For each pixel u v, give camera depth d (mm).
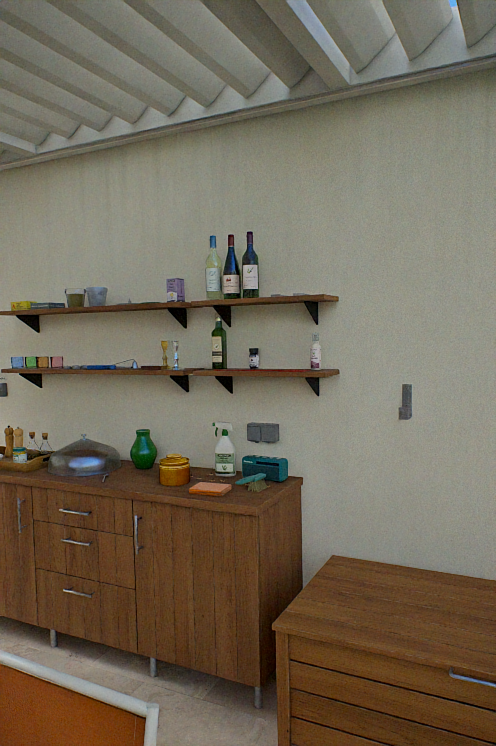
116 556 2564
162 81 2455
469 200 2262
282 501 2463
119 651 2797
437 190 2312
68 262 3196
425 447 2404
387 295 2429
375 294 2452
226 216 2740
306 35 1895
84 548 2646
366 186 2436
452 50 2113
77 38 2038
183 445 2942
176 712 2335
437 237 2324
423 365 2384
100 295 2951
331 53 2077
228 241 2619
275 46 2110
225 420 2822
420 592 2127
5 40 2021
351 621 1921
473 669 1637
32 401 3394
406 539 2467
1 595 2920
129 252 3007
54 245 3233
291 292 2621
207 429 2871
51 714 1143
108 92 2495
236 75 2309
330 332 2552
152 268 2950
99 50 2135
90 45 2094
